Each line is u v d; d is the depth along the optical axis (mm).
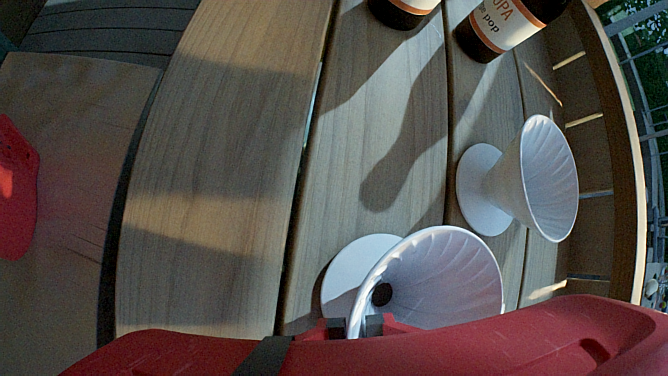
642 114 2697
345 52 216
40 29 729
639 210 189
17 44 650
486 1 199
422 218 216
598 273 249
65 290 198
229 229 175
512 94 274
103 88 237
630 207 198
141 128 259
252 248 178
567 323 59
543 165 194
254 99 190
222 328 165
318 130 201
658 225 1874
